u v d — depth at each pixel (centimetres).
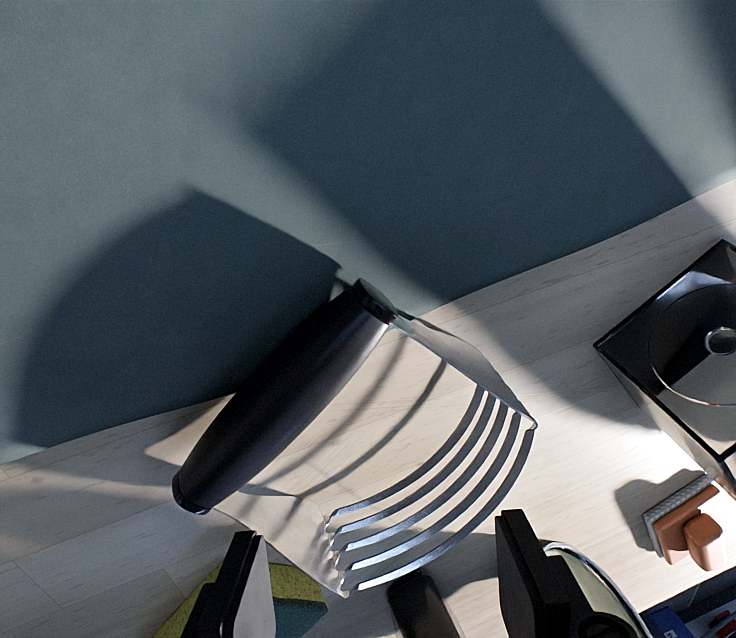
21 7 13.2
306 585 29.5
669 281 27.6
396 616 33.2
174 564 26.7
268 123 16.6
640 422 34.2
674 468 39.4
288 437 20.1
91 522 23.4
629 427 34.1
